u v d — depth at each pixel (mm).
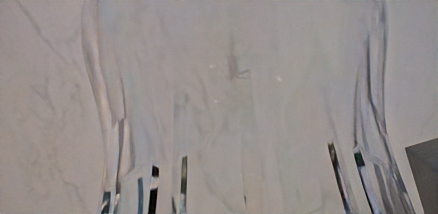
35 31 177
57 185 199
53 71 183
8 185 198
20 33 178
